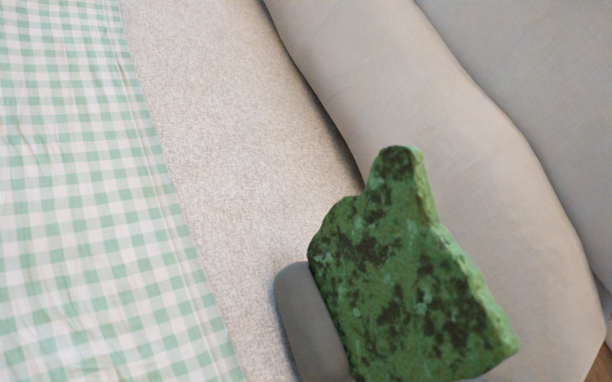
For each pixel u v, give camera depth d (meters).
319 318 0.164
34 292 0.124
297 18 0.307
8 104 0.154
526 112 0.189
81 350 0.123
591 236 0.170
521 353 0.188
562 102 0.173
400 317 0.132
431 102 0.223
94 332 0.129
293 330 0.167
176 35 0.255
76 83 0.183
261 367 0.163
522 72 0.187
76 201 0.152
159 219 0.172
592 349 0.164
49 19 0.193
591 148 0.164
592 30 0.158
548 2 0.171
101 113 0.183
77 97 0.179
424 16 0.231
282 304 0.175
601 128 0.160
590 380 1.511
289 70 0.314
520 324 0.189
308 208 0.236
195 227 0.183
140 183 0.176
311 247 0.180
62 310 0.127
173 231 0.173
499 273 0.197
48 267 0.131
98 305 0.136
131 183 0.173
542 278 0.181
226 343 0.158
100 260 0.146
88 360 0.123
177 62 0.240
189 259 0.170
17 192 0.138
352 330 0.154
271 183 0.230
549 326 0.177
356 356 0.151
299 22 0.305
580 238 0.175
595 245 0.169
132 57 0.219
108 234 0.153
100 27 0.213
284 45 0.334
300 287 0.173
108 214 0.158
